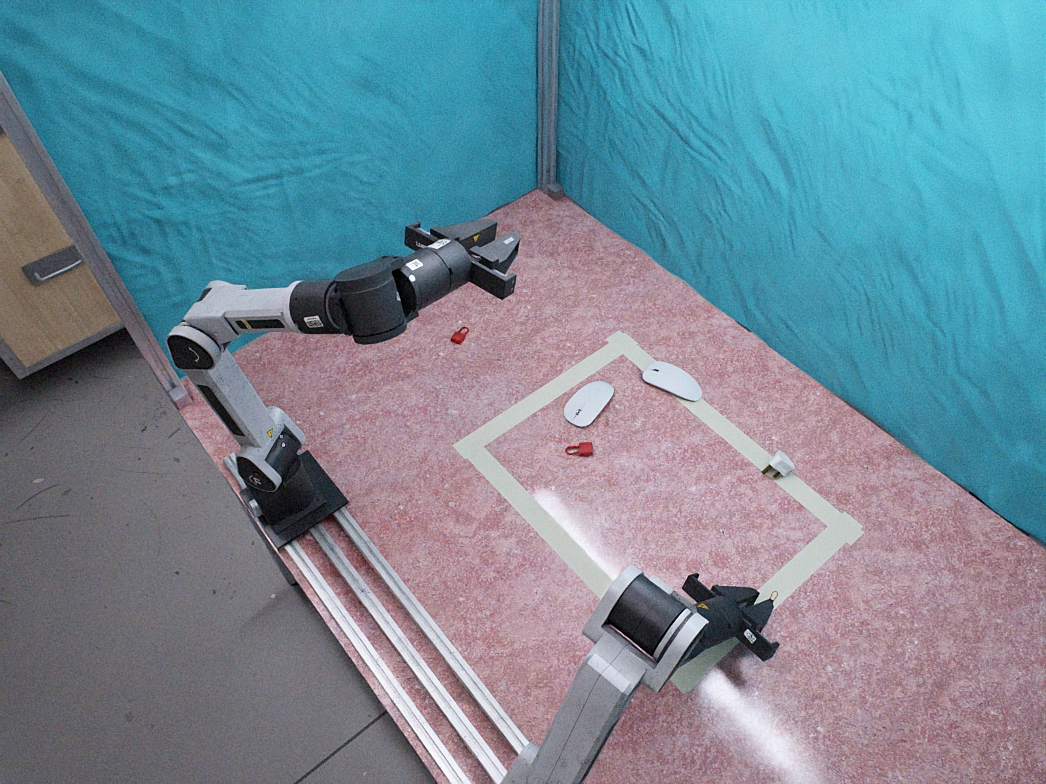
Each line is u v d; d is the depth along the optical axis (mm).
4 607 2021
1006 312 1064
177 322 1362
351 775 1770
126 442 2331
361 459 1332
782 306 1395
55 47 983
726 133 1291
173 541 2131
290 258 1436
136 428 2362
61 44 985
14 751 1809
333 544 1214
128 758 1797
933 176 1047
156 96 1101
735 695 1089
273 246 1391
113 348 2558
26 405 2419
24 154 1002
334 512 1248
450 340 1495
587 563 1212
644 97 1399
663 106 1376
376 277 773
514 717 1074
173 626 1986
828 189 1187
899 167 1077
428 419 1382
